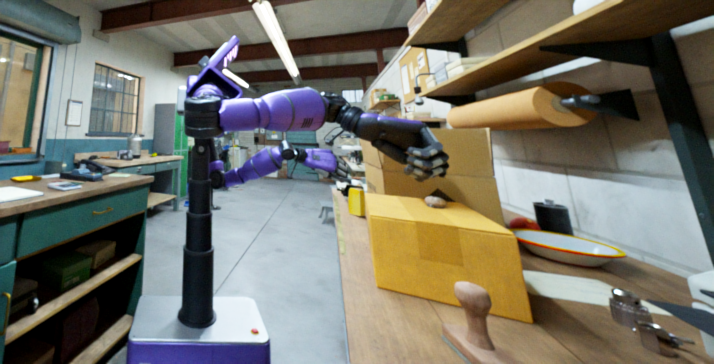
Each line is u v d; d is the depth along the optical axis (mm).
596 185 947
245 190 6563
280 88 9373
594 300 594
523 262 782
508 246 542
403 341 458
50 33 3147
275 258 2885
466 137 904
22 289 1258
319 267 2710
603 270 745
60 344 1396
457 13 1384
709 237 641
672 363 427
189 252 1474
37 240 1157
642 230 815
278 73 7542
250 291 2251
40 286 1413
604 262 746
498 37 1408
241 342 1296
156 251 2973
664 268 768
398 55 3196
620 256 722
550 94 910
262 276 2501
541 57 925
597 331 497
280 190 6697
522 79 1261
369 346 445
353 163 4046
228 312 1508
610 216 906
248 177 1652
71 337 1423
